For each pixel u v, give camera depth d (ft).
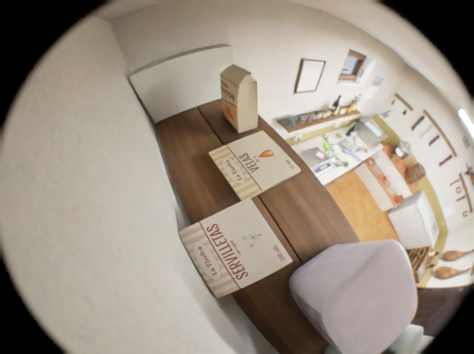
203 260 0.849
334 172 5.174
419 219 4.613
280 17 1.012
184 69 1.242
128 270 0.322
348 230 1.172
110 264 0.267
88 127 0.354
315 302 0.532
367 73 2.838
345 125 6.159
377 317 0.349
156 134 1.744
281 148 1.513
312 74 2.531
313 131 5.394
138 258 0.405
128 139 0.765
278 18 1.036
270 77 2.399
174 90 1.457
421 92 2.406
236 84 1.012
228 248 0.879
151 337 0.192
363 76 3.085
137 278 0.336
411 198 5.728
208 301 0.664
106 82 0.516
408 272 0.422
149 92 1.296
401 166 5.840
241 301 0.977
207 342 0.350
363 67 2.773
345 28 1.100
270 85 2.613
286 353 0.710
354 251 0.693
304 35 1.447
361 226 7.079
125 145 0.695
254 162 1.379
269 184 1.293
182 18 0.728
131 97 1.055
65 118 0.209
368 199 7.696
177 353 0.199
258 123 1.663
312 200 1.292
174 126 1.692
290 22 1.128
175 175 1.412
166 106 1.617
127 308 0.214
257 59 1.891
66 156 0.227
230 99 1.237
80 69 0.208
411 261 4.487
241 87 1.025
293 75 2.495
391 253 0.489
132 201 0.565
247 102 1.214
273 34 1.393
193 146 1.545
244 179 1.314
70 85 0.186
